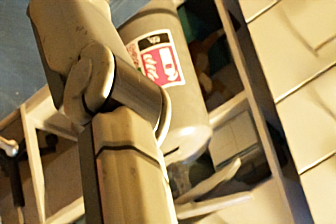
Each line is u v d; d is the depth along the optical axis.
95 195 0.076
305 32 1.369
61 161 2.422
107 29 0.106
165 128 0.093
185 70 1.265
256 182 1.818
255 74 1.986
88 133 0.083
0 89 0.496
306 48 1.361
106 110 0.086
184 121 1.199
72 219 1.825
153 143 0.087
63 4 0.106
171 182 1.690
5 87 0.496
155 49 1.258
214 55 1.898
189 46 1.766
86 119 0.086
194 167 1.650
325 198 1.269
